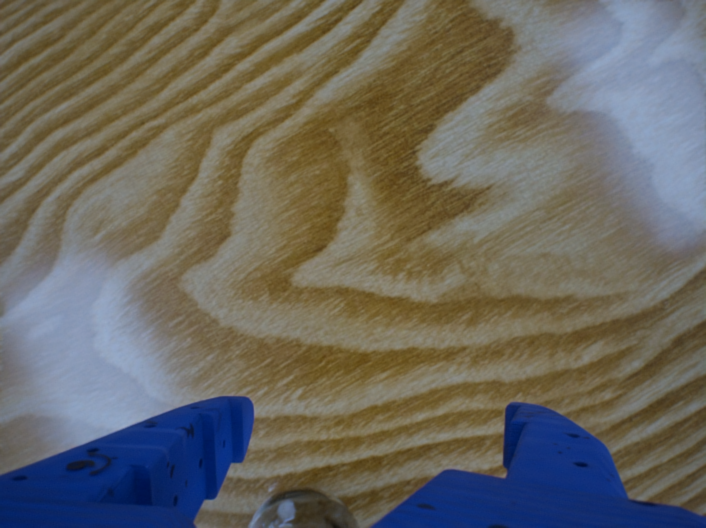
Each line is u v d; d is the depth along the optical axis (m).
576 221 0.178
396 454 0.177
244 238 0.183
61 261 0.185
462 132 0.181
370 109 0.183
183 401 0.181
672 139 0.178
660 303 0.176
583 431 0.070
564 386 0.176
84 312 0.184
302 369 0.180
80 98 0.188
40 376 0.183
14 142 0.188
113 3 0.189
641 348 0.175
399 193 0.181
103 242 0.185
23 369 0.184
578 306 0.177
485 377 0.177
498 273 0.178
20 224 0.186
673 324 0.175
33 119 0.188
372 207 0.181
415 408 0.177
